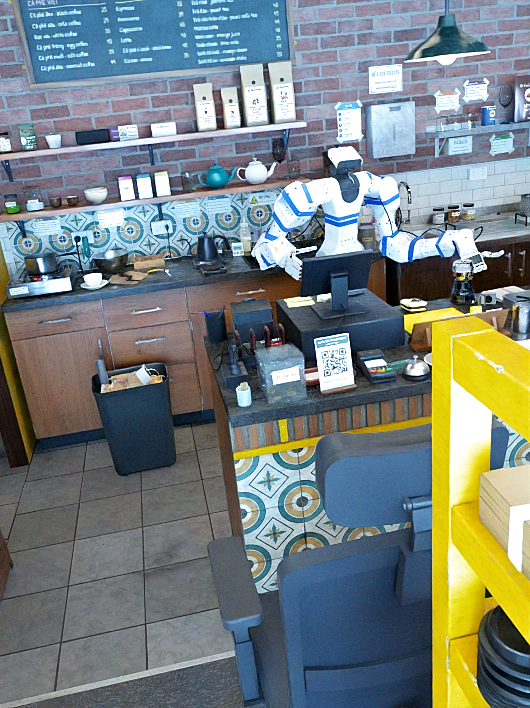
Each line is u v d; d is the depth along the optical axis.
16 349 3.433
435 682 0.709
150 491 3.212
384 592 1.101
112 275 3.717
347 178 2.790
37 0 3.389
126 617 2.419
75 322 3.445
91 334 3.484
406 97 3.945
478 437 0.569
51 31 3.450
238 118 3.648
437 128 4.033
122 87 3.617
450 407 0.554
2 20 3.398
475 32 3.891
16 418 3.475
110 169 3.757
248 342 2.302
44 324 3.416
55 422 3.618
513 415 0.451
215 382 2.224
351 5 3.704
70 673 2.201
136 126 3.598
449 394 0.551
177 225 3.935
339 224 2.838
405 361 2.083
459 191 4.219
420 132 4.035
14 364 3.625
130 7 3.483
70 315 3.427
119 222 3.861
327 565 1.005
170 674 2.154
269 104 3.802
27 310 3.374
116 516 3.038
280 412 1.867
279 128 3.643
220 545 1.597
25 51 3.445
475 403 0.556
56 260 3.867
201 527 2.895
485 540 0.539
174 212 3.905
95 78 3.555
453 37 1.914
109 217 3.840
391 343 2.198
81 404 3.611
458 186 4.204
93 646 2.303
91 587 2.594
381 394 1.912
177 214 3.912
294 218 2.726
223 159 3.859
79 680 2.169
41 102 3.565
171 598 2.490
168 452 3.377
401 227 4.056
